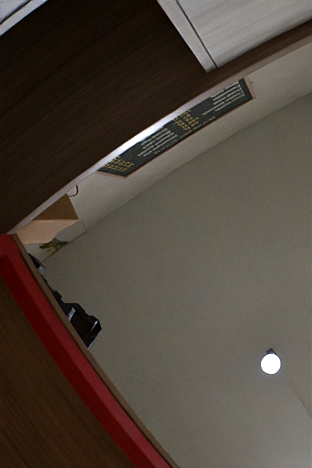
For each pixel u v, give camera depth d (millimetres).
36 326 521
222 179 2934
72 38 617
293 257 3016
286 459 3234
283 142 2905
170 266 3013
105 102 636
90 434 578
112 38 620
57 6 606
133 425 567
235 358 3112
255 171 2930
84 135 643
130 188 2693
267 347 3103
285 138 2901
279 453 3225
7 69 620
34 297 520
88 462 585
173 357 3106
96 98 634
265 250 3006
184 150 2609
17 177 649
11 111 632
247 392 3150
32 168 648
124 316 3059
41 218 836
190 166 2917
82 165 650
